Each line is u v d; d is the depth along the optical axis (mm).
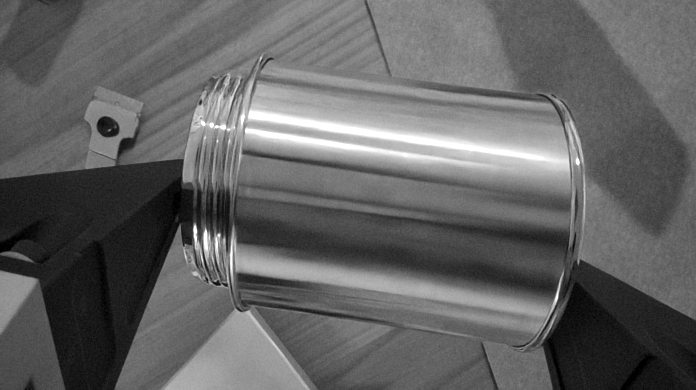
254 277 98
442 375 361
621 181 345
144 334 365
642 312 92
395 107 98
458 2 339
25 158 358
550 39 339
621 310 90
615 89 340
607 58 339
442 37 341
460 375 360
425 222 91
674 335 85
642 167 343
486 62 342
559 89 341
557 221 91
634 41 338
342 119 95
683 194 344
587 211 347
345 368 363
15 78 355
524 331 101
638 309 93
